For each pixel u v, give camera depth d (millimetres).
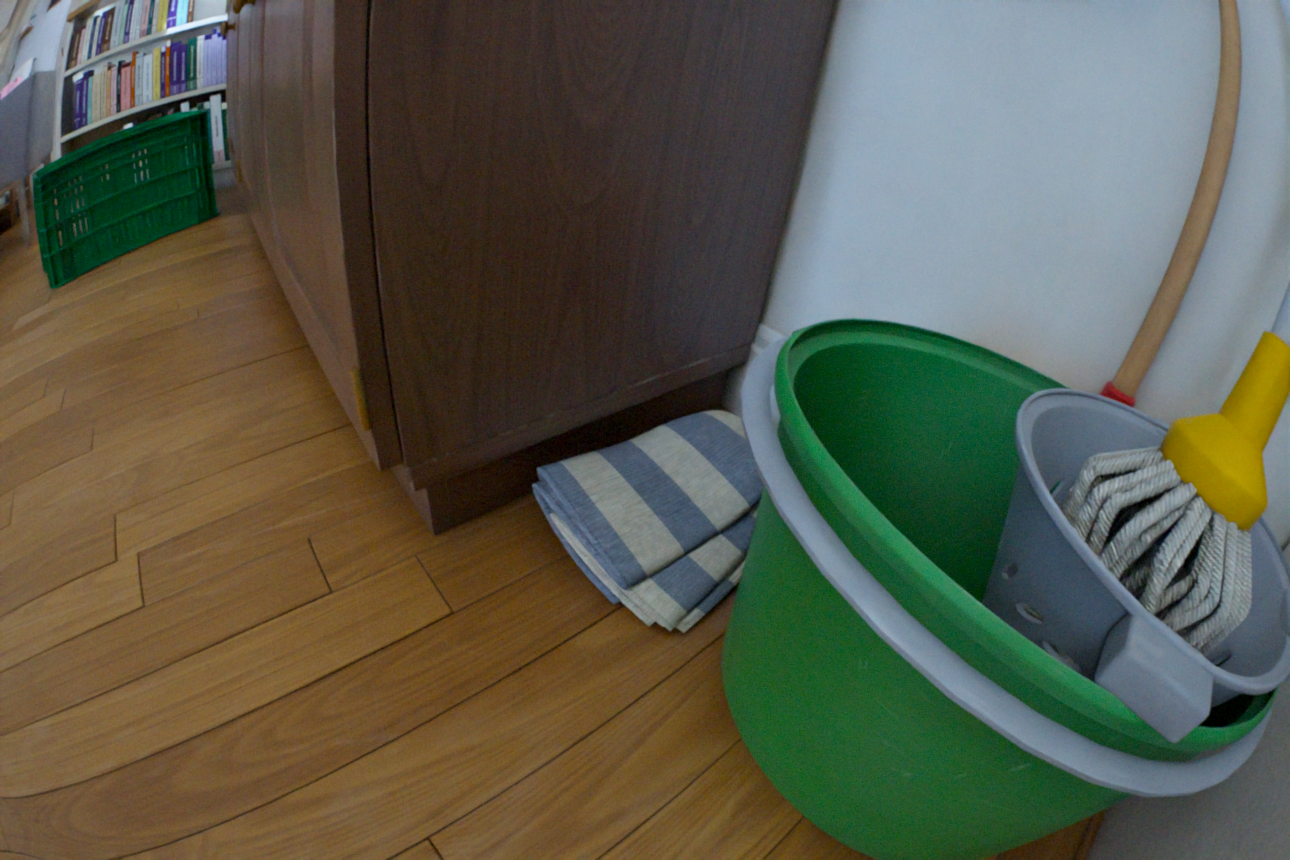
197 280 864
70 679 267
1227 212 264
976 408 386
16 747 161
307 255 404
